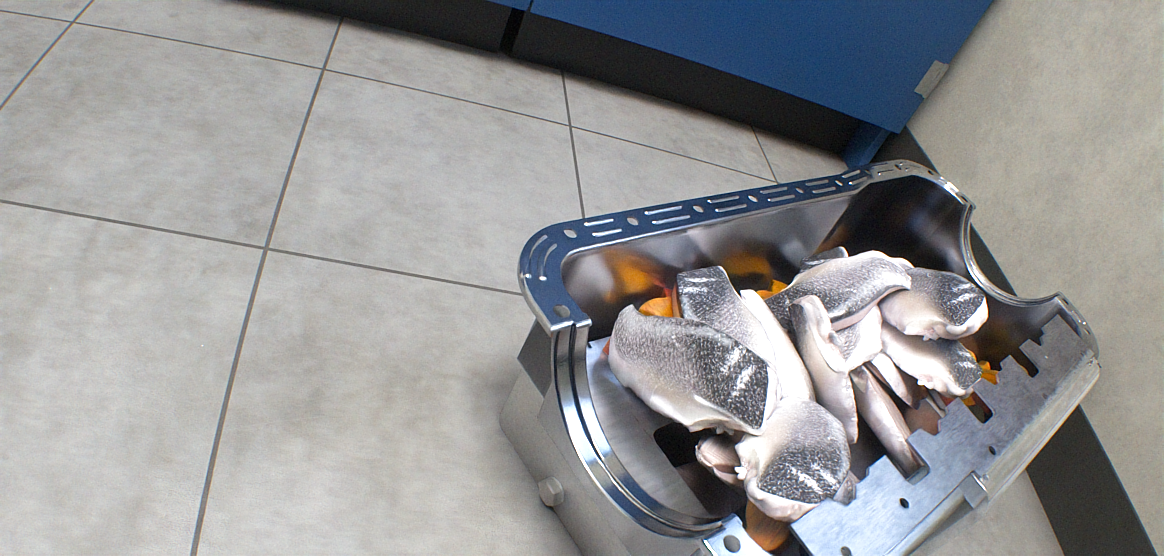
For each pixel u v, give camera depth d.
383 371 0.566
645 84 1.028
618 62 0.998
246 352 0.529
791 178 1.032
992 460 0.455
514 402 0.548
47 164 0.567
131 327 0.502
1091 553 0.679
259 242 0.604
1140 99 0.703
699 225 0.514
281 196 0.649
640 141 0.943
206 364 0.509
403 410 0.550
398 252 0.657
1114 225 0.725
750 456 0.437
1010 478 0.465
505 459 0.554
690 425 0.476
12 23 0.668
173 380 0.489
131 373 0.479
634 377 0.494
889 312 0.610
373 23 0.911
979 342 0.756
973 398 0.710
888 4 0.884
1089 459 0.706
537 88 0.941
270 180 0.657
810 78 0.963
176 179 0.614
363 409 0.537
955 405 0.480
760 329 0.515
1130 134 0.714
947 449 0.445
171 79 0.701
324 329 0.571
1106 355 0.713
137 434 0.452
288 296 0.579
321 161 0.700
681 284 0.533
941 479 0.424
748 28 0.899
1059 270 0.791
